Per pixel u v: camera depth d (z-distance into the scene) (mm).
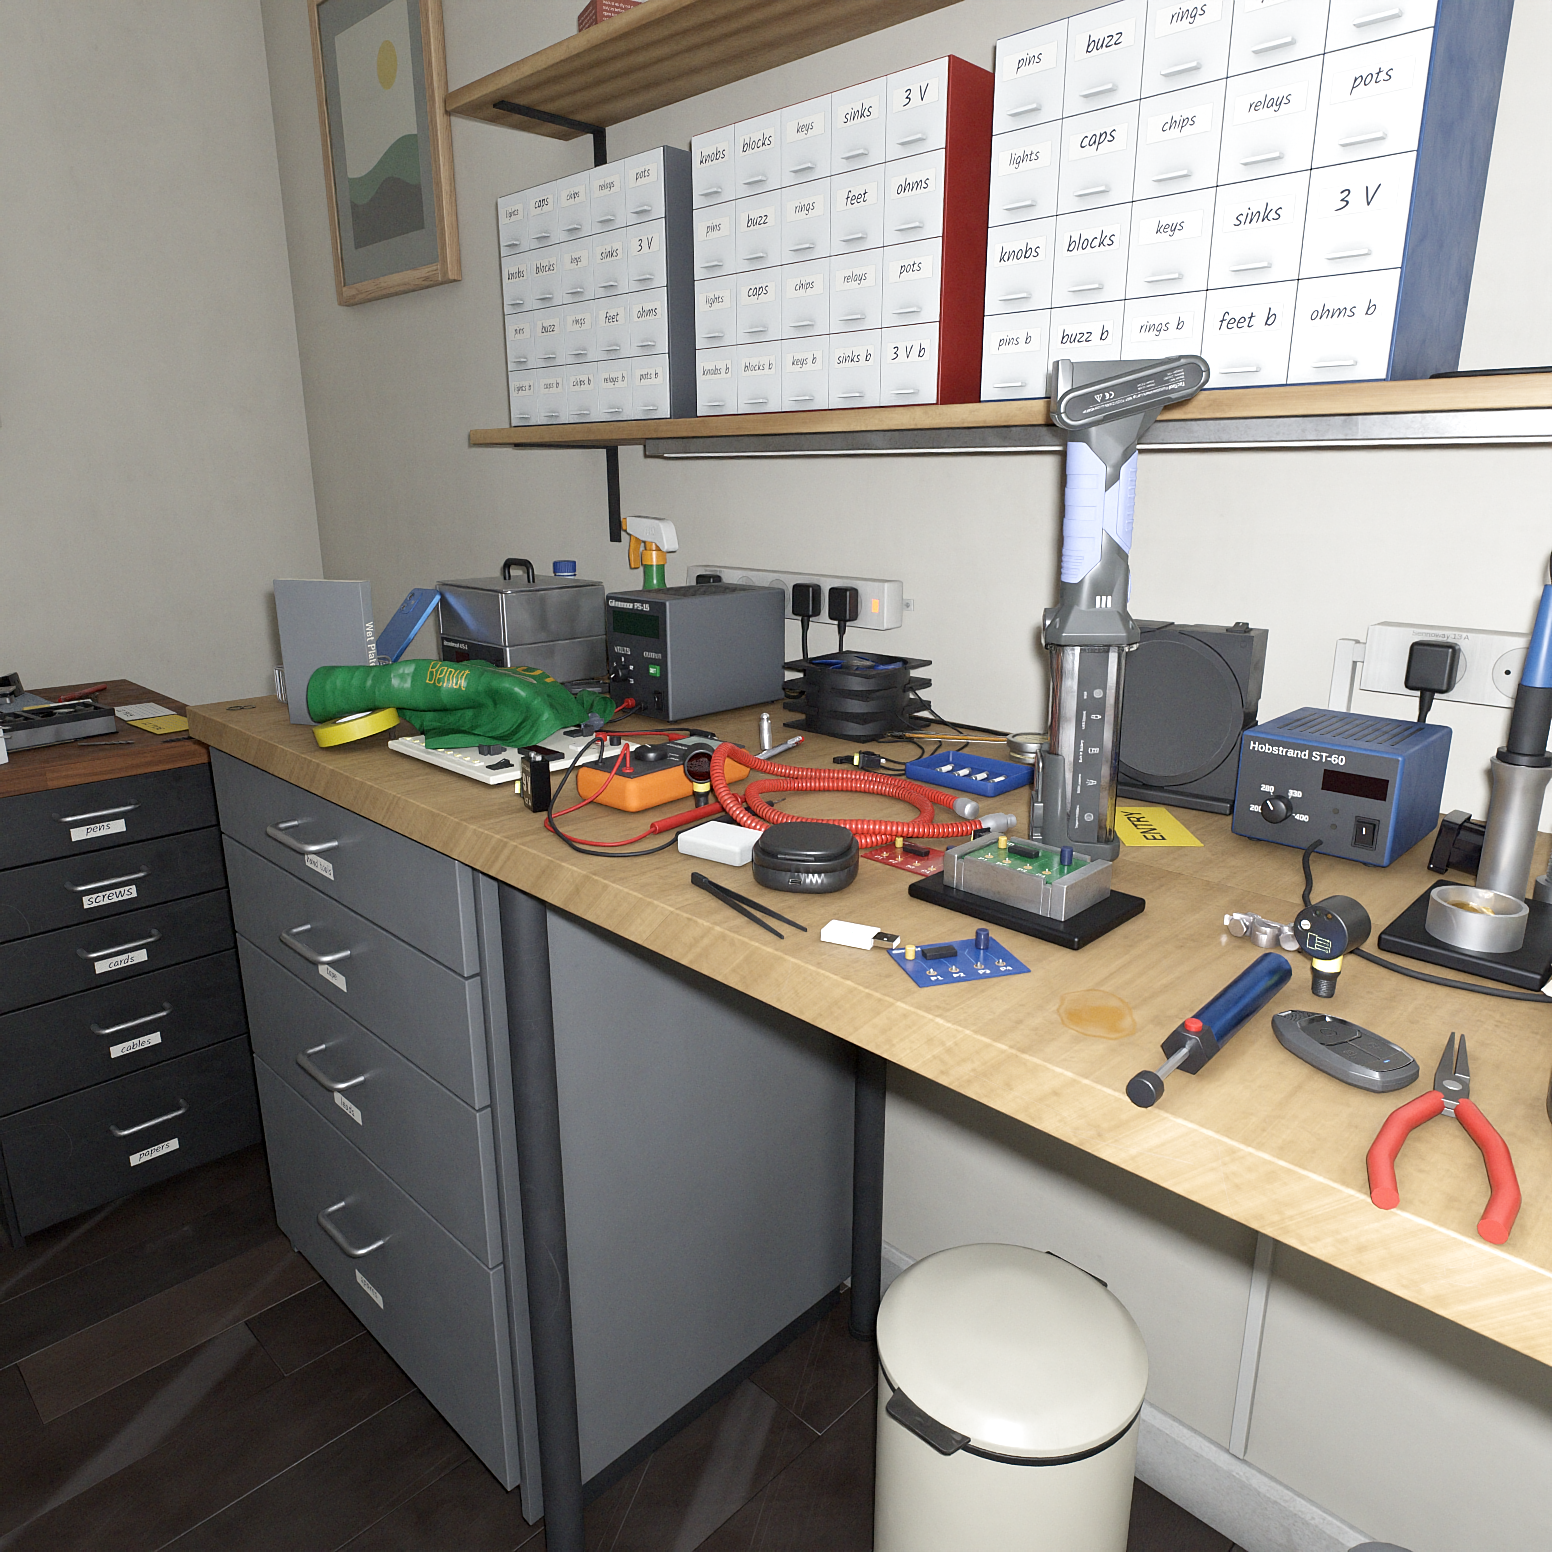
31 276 1930
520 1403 1112
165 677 2205
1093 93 837
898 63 1160
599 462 1643
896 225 989
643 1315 1219
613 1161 1142
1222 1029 533
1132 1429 955
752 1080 1282
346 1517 1227
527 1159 1002
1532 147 805
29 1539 1201
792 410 1118
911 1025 588
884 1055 607
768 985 666
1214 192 795
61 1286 1575
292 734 1203
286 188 2176
